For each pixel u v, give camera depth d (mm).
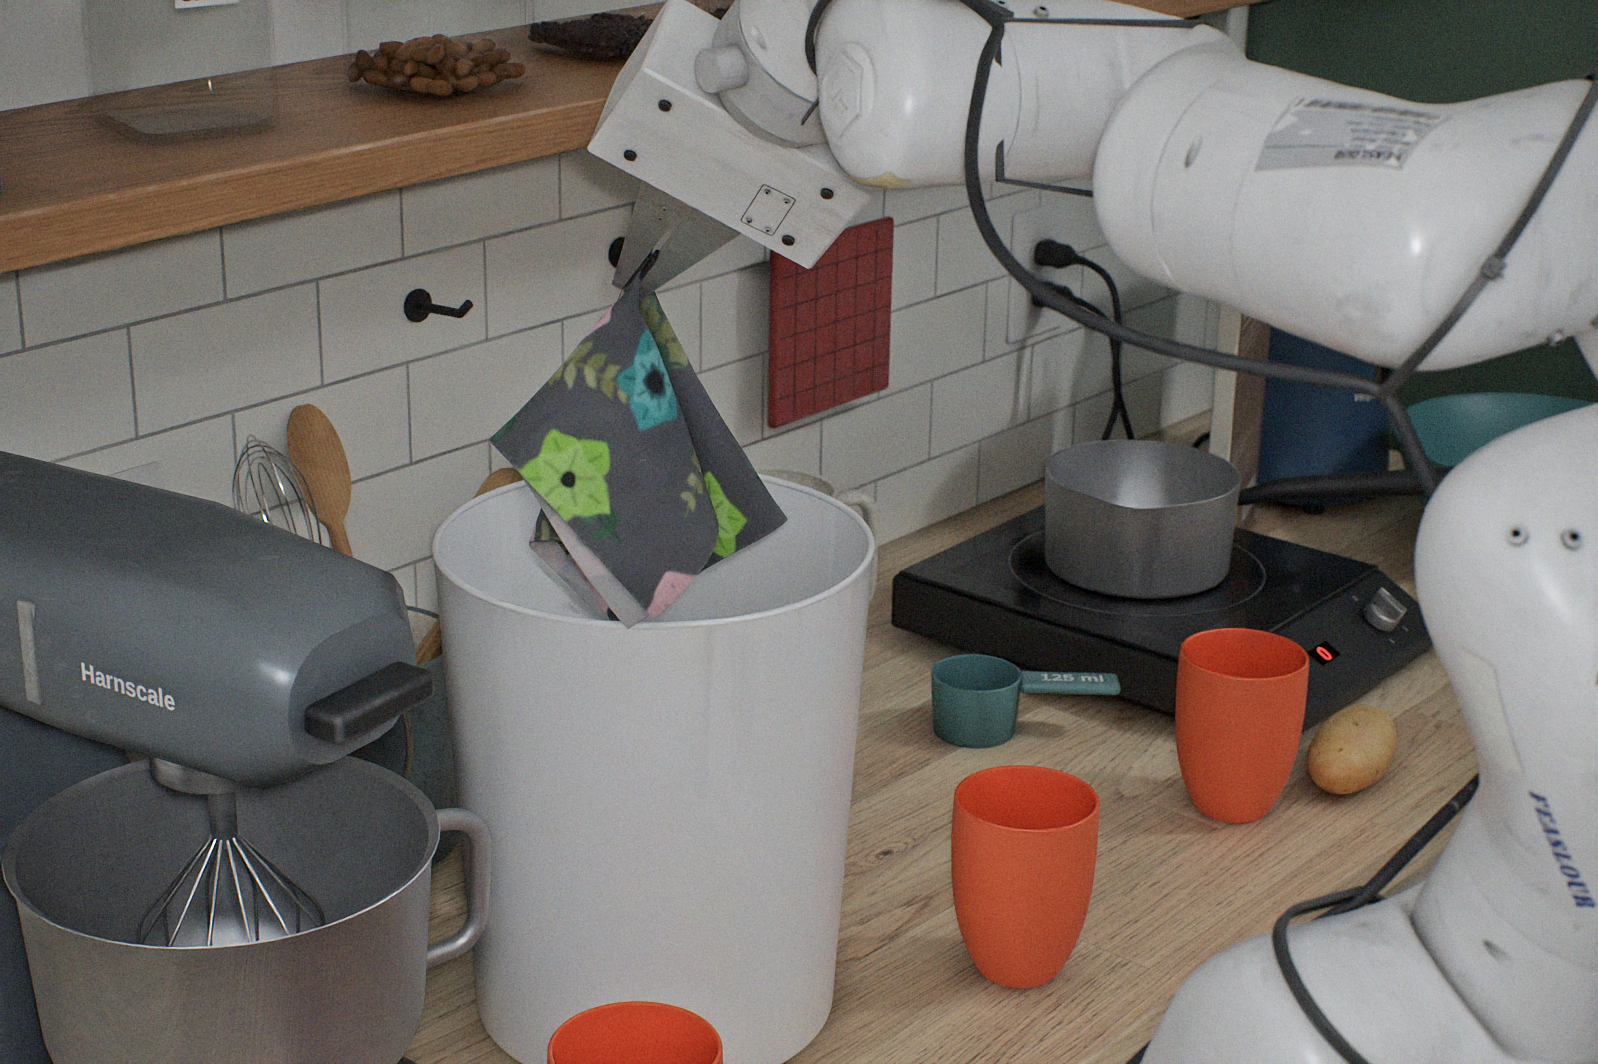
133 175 1368
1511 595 750
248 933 1306
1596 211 822
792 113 1108
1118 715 1962
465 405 1852
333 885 1437
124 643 1220
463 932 1421
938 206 2221
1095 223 2413
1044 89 1020
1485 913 829
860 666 1460
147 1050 1255
